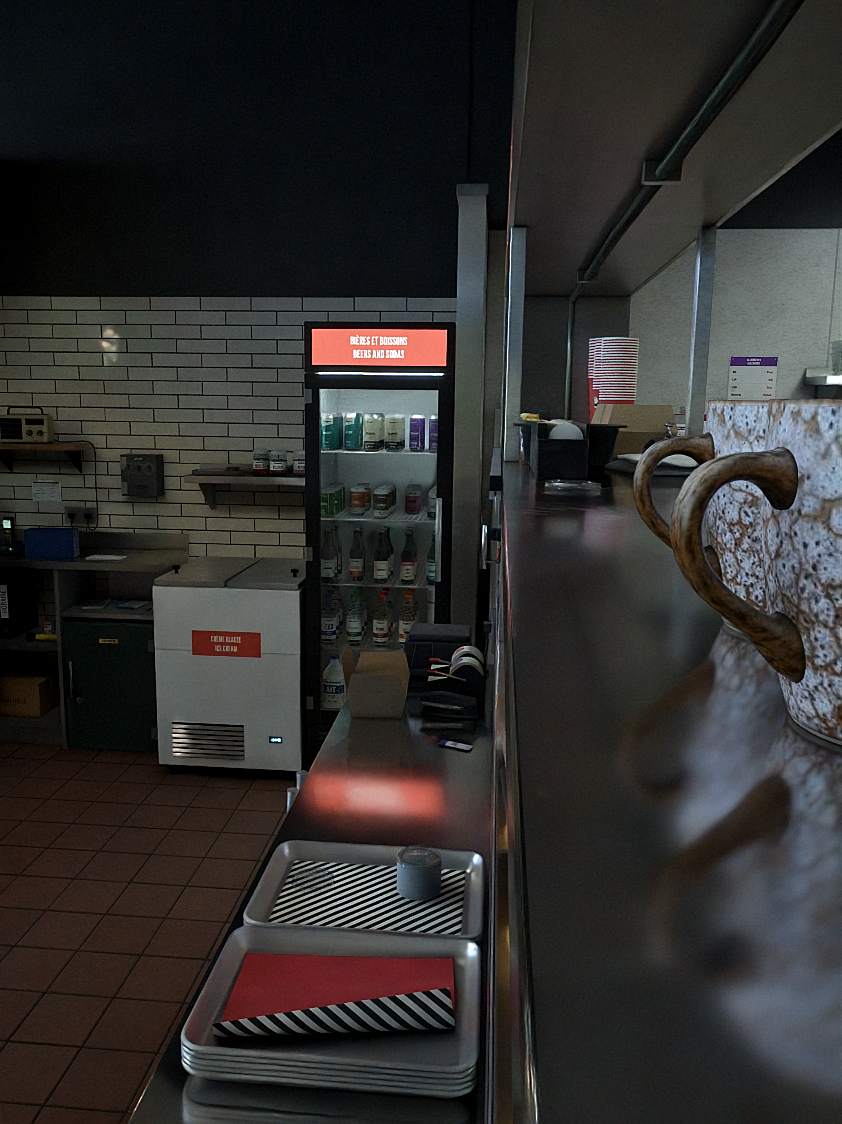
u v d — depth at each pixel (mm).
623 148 1012
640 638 388
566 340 2428
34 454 4526
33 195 4310
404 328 3623
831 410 247
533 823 217
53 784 3950
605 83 807
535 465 1194
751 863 199
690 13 660
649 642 382
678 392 4183
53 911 2984
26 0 4163
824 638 260
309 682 3904
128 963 2711
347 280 4239
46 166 4281
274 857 1412
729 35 698
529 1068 138
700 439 393
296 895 1344
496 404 4270
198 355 4364
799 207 4001
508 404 1512
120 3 4127
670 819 220
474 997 1084
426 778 1827
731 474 260
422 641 2475
